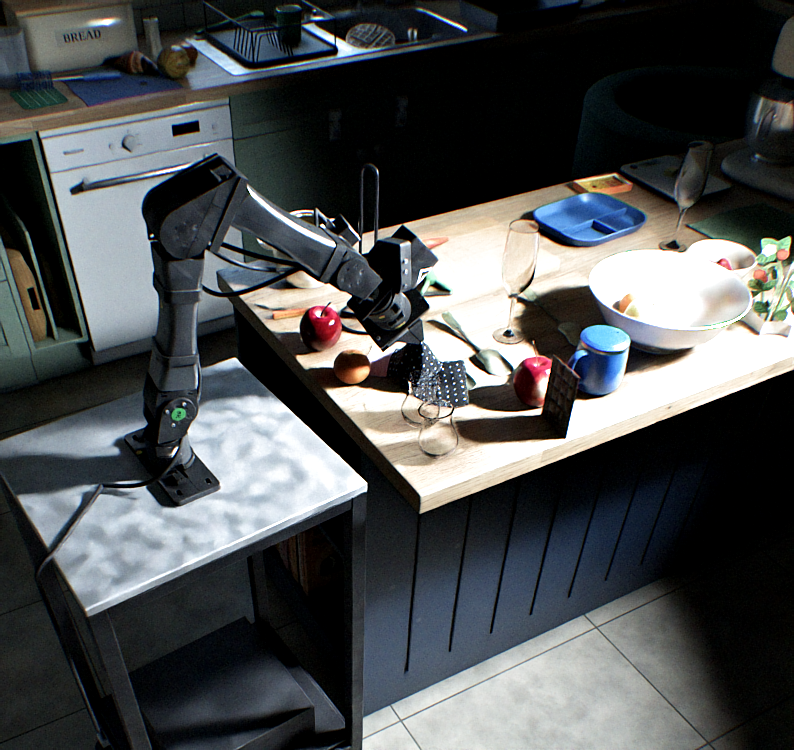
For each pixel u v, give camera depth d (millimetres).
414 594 1818
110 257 2809
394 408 1442
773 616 2285
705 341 1489
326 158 2977
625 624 2268
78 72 2685
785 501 2456
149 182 2713
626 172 2091
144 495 1255
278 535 1232
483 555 1858
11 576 2397
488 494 1720
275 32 2966
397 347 1573
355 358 1460
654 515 2122
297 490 1261
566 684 2133
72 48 2662
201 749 1647
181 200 1026
